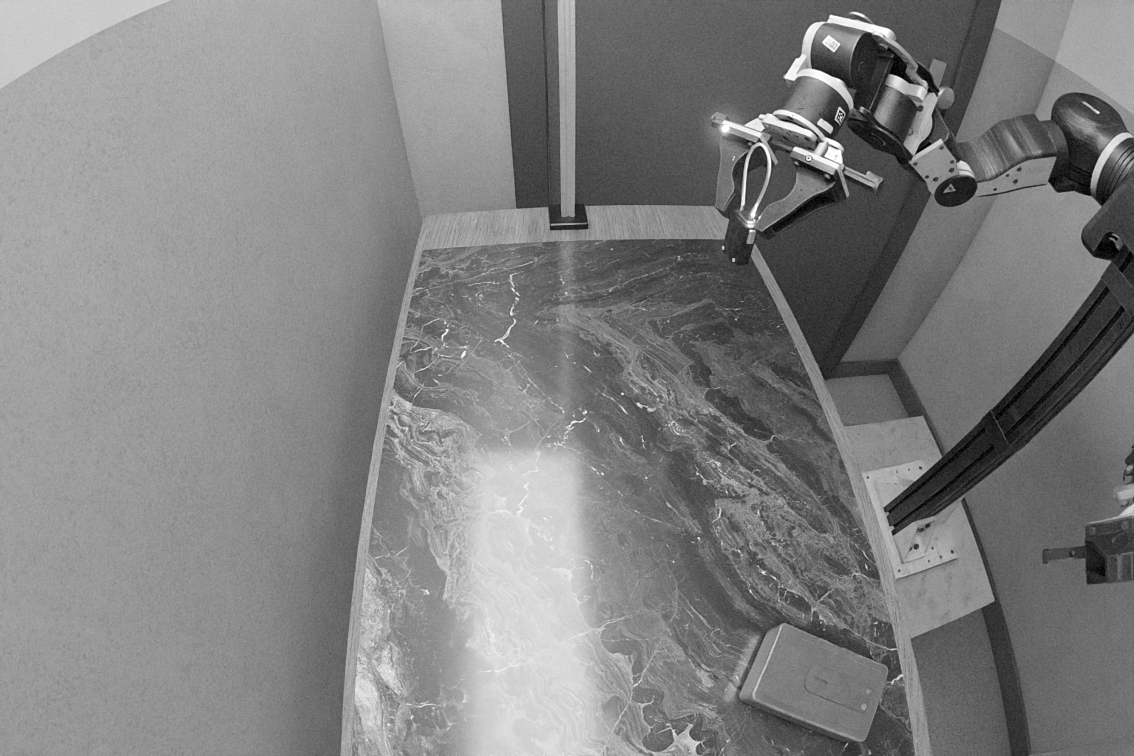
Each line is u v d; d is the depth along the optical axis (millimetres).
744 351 549
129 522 200
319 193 485
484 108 806
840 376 1505
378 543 422
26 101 115
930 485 603
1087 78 460
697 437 480
